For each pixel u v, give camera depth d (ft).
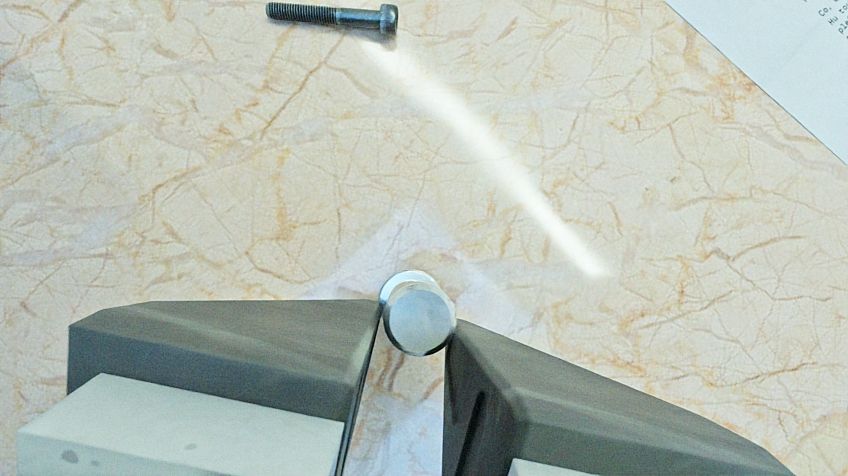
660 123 0.429
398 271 0.374
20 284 0.395
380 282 0.406
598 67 0.432
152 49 0.418
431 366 0.401
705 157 0.428
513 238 0.414
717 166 0.427
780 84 0.436
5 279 0.394
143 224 0.403
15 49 0.413
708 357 0.410
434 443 0.395
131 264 0.399
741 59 0.437
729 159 0.428
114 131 0.410
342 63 0.423
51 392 0.387
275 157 0.413
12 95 0.409
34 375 0.388
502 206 0.416
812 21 0.443
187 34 0.420
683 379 0.408
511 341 0.259
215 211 0.406
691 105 0.432
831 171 0.431
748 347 0.413
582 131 0.426
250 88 0.418
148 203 0.405
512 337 0.406
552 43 0.433
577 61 0.432
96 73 0.414
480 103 0.425
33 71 0.412
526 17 0.434
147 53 0.417
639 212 0.420
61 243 0.399
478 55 0.429
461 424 0.199
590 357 0.407
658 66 0.434
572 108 0.427
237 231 0.405
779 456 0.405
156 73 0.416
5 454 0.381
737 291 0.417
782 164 0.430
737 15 0.441
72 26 0.417
